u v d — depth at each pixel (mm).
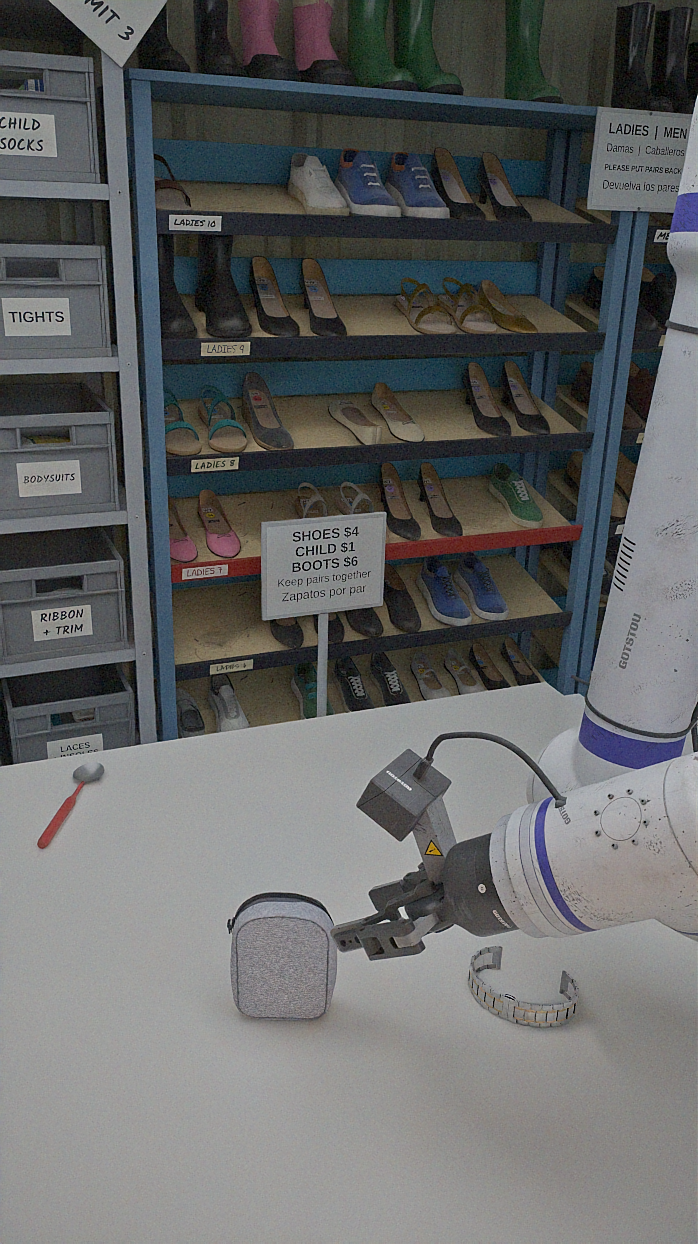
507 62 2445
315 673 2772
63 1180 758
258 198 2305
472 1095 842
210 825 1209
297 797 1274
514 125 2568
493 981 971
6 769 1319
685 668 787
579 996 955
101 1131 799
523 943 1024
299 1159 780
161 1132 800
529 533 2658
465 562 2919
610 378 2584
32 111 1807
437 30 2517
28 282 1892
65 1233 718
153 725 2320
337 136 2515
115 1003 930
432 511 2663
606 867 668
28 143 1822
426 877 828
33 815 1219
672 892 651
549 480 3000
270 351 2219
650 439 761
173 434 2332
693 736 840
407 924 747
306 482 2733
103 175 2338
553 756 880
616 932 1044
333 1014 925
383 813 771
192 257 2409
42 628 2151
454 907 756
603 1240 724
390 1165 777
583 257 2902
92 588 2163
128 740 2329
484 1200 752
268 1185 759
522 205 2441
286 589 2247
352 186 2301
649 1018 931
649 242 2493
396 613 2689
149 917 1047
